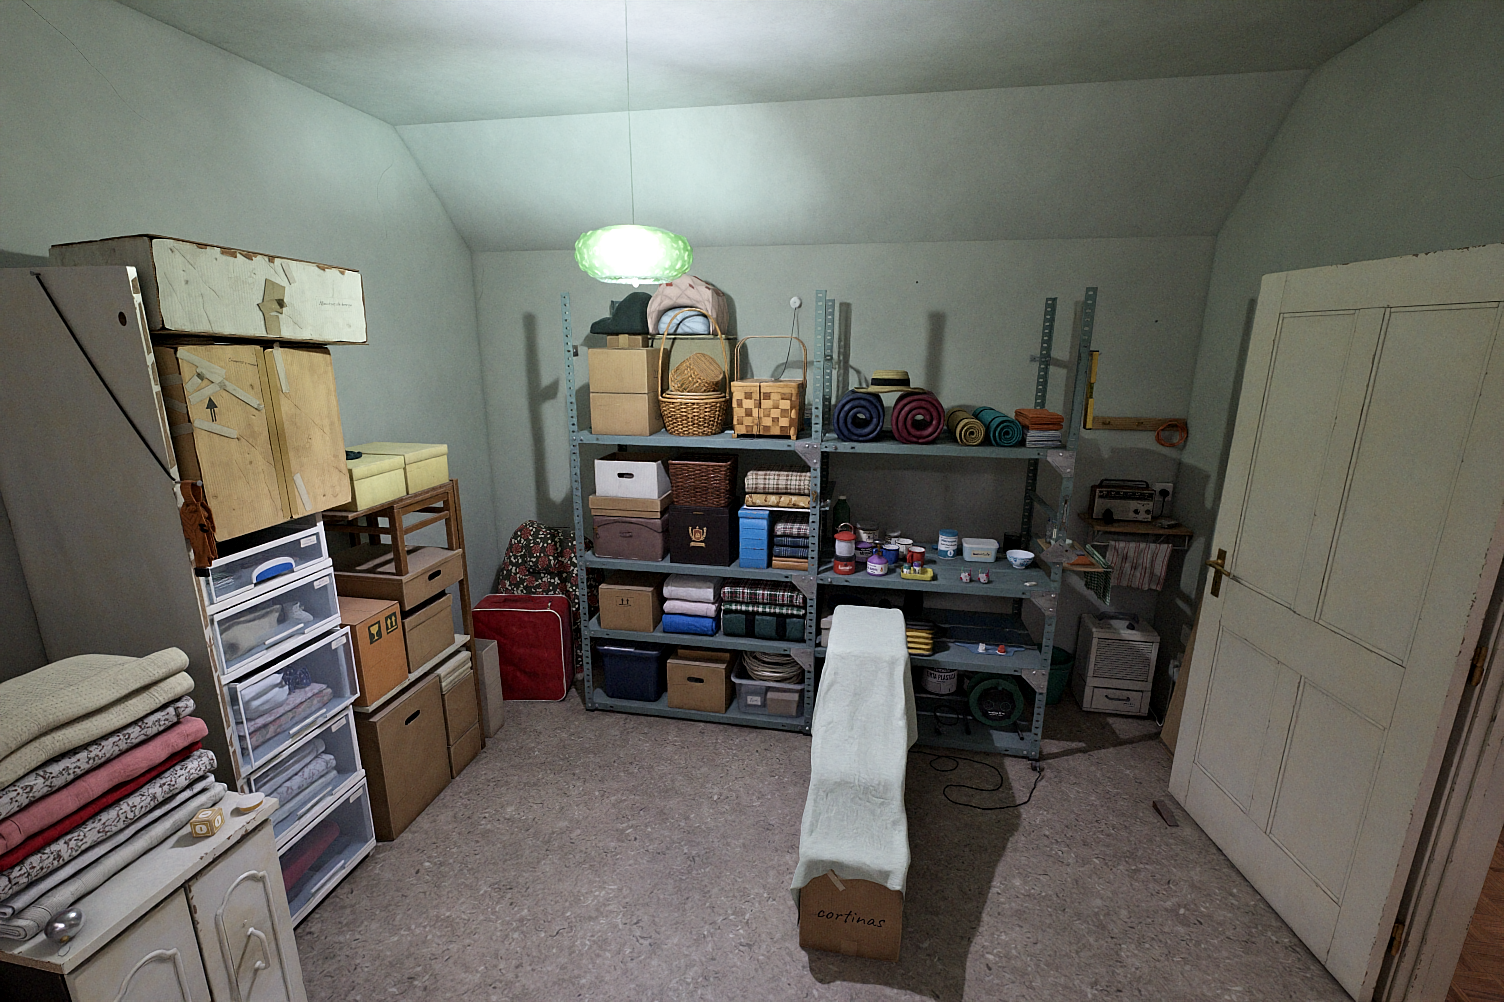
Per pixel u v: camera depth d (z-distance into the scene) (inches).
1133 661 124.99
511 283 141.76
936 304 126.92
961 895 86.33
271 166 94.63
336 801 85.44
